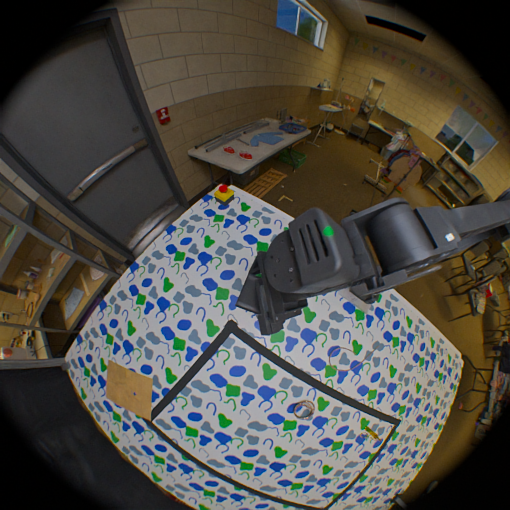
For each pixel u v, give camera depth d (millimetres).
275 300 197
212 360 421
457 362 307
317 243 96
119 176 997
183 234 616
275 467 239
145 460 210
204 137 1332
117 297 492
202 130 1248
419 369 349
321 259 92
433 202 2307
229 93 1102
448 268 1521
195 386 379
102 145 704
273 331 204
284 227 633
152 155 1142
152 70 497
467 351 862
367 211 115
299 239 109
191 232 620
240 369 411
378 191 2175
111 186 985
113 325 443
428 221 81
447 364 321
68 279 863
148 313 475
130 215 1340
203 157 1192
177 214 1819
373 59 1246
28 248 451
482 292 844
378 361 395
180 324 466
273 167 2265
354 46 1206
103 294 1147
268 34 662
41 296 482
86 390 301
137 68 418
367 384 362
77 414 209
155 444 256
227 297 510
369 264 105
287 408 350
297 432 307
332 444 269
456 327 1083
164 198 1608
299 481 198
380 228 110
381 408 308
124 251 1353
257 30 580
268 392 377
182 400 353
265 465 245
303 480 199
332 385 376
